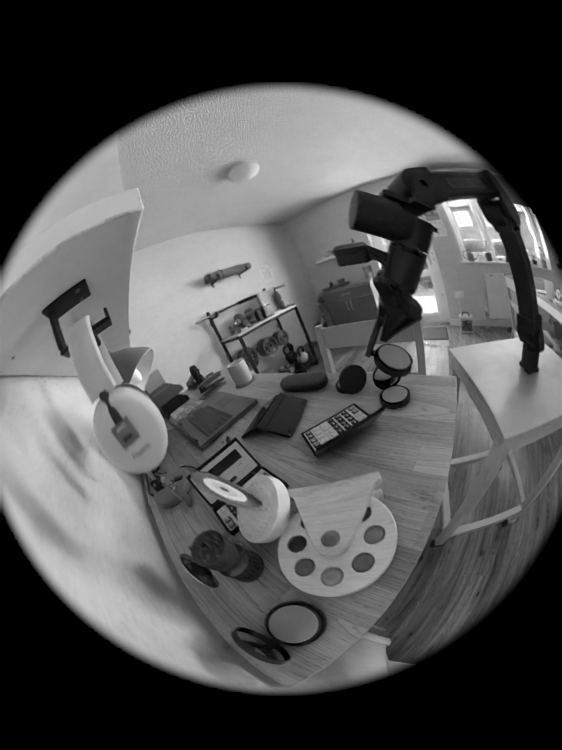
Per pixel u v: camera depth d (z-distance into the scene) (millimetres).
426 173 81
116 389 130
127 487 368
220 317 2154
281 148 658
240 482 355
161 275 1602
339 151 727
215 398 812
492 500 422
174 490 327
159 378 1415
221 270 1899
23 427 76
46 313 85
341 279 2633
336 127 370
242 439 507
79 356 102
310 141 583
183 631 71
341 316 2837
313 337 3281
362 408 420
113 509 223
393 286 228
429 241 150
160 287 1623
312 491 234
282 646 73
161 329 1705
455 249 1327
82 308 162
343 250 207
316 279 3096
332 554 146
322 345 732
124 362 265
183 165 535
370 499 200
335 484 228
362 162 897
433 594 263
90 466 246
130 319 1459
